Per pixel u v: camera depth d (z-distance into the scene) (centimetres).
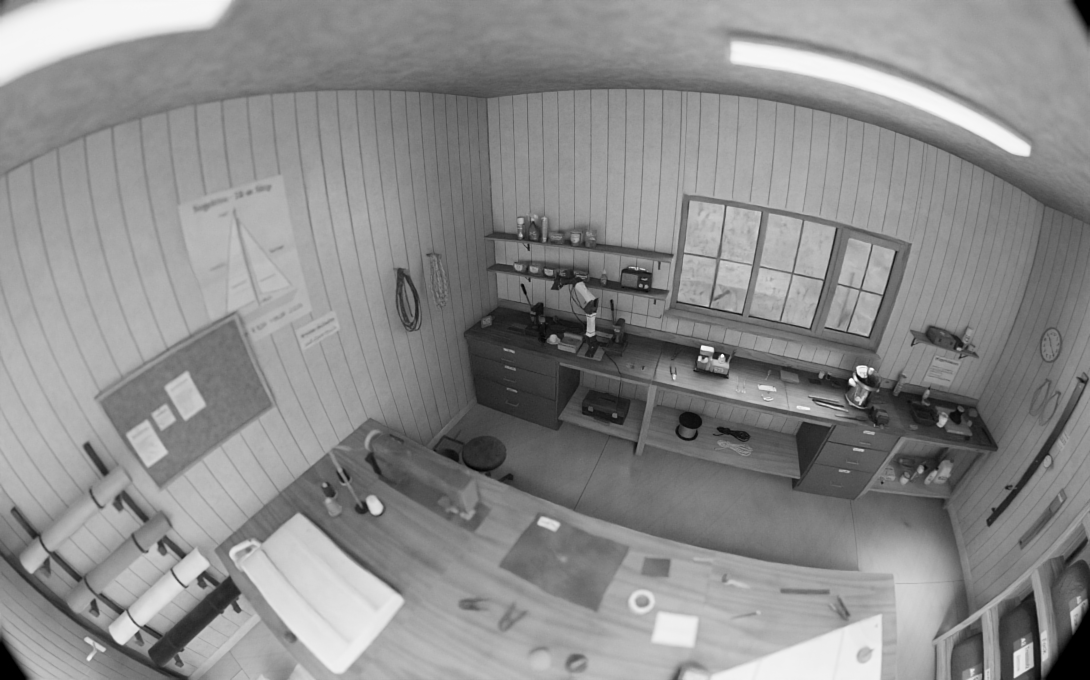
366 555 144.3
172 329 108.4
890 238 181.3
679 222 261.1
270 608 104.1
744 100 197.0
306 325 181.7
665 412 327.2
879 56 57.3
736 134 211.4
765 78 134.1
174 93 68.8
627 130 247.7
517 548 154.6
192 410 118.7
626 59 145.1
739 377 254.2
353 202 195.5
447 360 317.3
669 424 312.1
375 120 191.8
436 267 261.2
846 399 213.7
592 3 79.0
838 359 235.6
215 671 88.4
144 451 91.7
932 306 172.3
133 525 78.1
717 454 273.1
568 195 294.0
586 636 112.0
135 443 87.5
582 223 299.6
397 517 167.9
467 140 277.4
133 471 85.0
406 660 98.2
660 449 307.0
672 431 303.7
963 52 25.0
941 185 136.7
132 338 88.9
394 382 259.5
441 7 77.4
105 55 22.6
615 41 116.8
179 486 109.0
